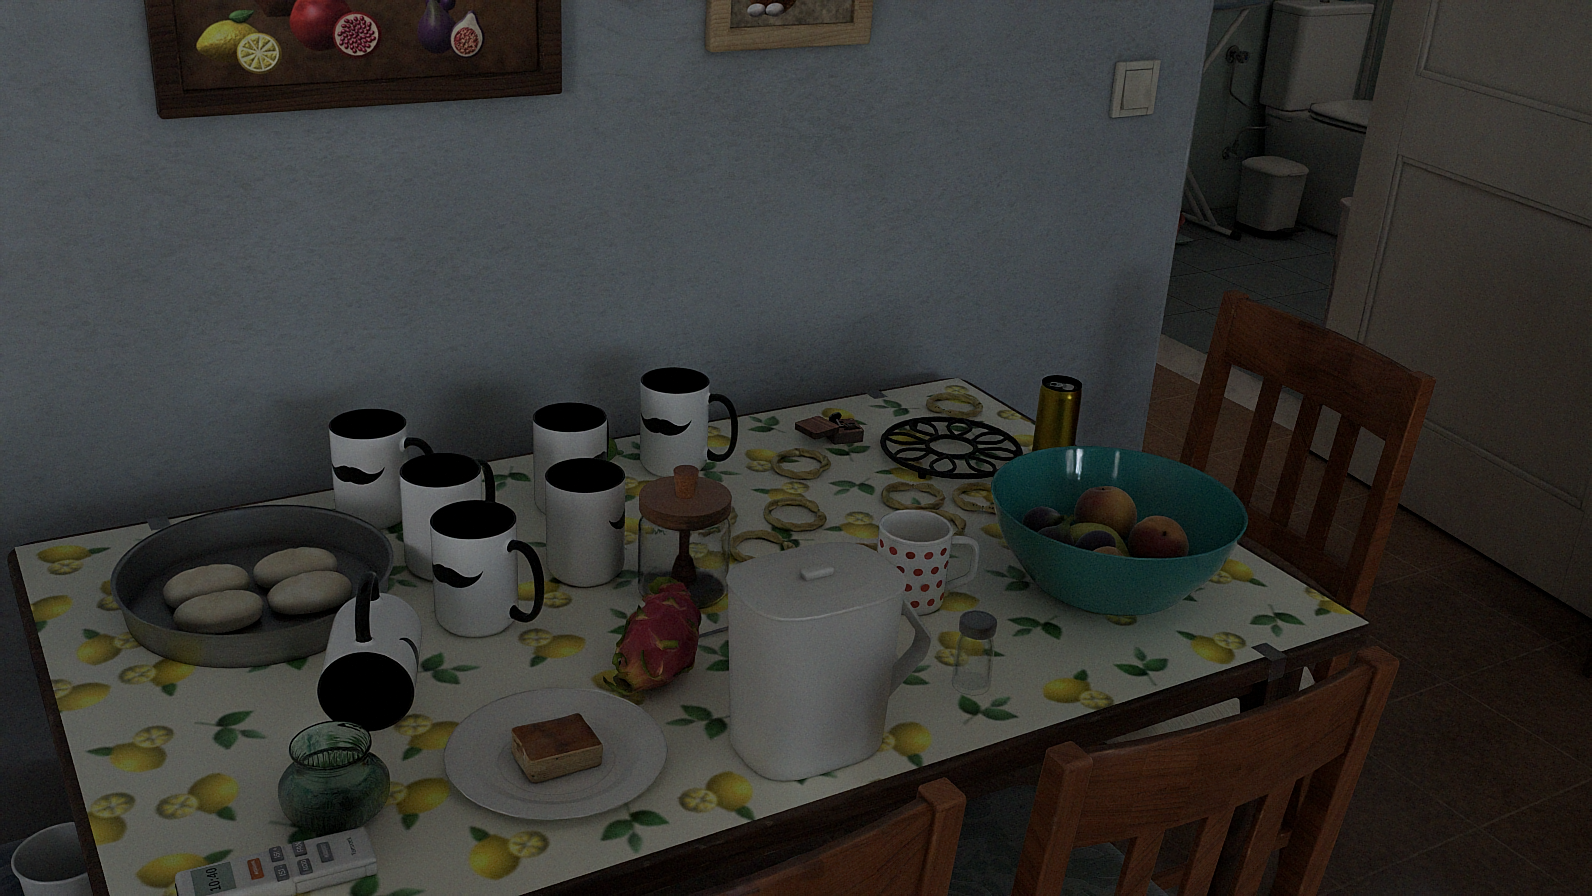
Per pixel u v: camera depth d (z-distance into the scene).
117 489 1.820
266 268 1.807
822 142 2.122
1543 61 3.239
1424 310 3.619
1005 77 2.235
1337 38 5.867
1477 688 3.034
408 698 1.450
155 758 1.396
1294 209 5.805
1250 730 1.282
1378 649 1.387
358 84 1.759
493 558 1.567
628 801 1.376
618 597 1.695
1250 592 1.780
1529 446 3.392
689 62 1.976
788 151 2.101
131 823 1.314
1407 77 3.562
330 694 1.453
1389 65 3.607
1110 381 2.589
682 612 1.527
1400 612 3.291
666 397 1.917
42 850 1.502
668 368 1.988
